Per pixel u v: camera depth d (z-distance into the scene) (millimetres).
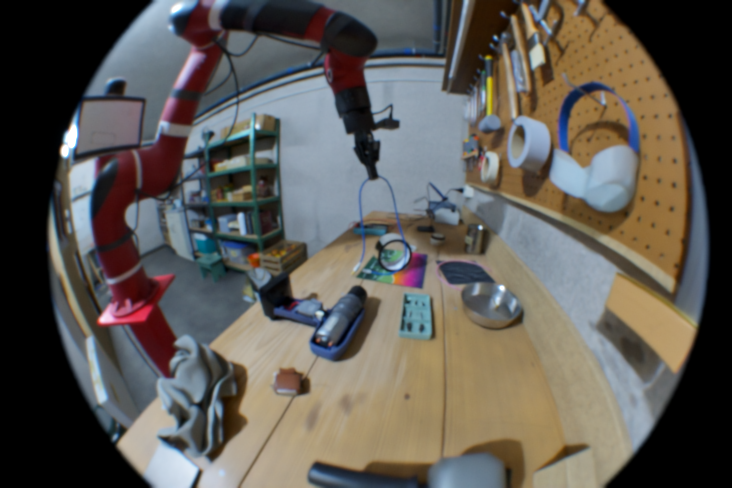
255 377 237
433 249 776
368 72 1434
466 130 1256
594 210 178
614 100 82
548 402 174
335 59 279
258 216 1756
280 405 203
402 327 377
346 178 1852
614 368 94
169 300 1421
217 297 1681
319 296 467
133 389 378
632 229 102
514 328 353
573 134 202
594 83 84
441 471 84
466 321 391
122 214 195
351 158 1773
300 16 163
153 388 518
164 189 318
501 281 539
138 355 653
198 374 165
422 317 405
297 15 160
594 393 100
